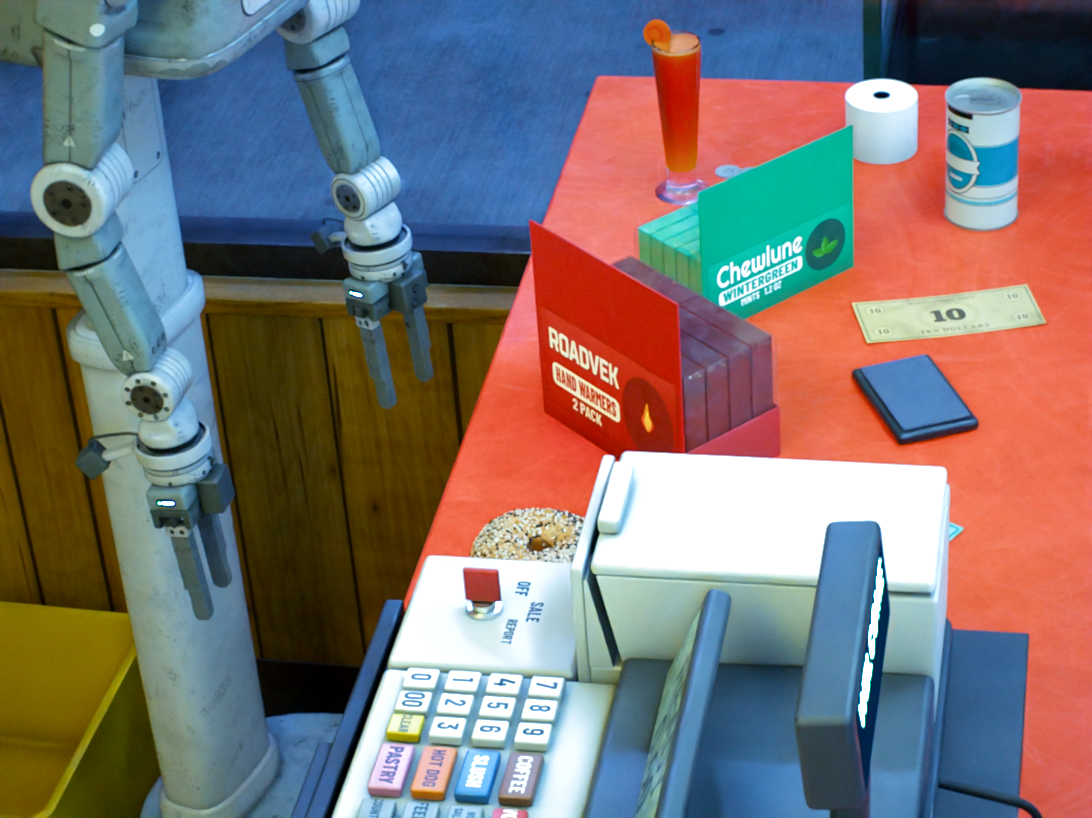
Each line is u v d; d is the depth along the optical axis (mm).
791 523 1653
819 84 2674
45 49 2173
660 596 1636
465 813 1571
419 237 2981
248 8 2263
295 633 3251
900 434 2136
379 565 3166
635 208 2486
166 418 2360
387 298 2684
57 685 3256
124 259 2314
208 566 2504
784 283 2324
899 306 2313
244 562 3201
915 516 1650
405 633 1732
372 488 3103
